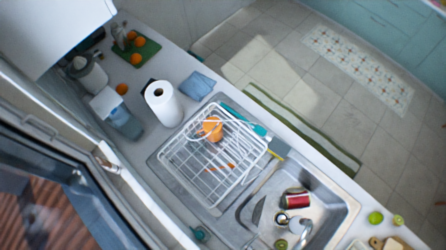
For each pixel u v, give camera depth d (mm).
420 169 1679
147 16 1724
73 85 1209
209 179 941
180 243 622
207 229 816
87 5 520
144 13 1681
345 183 880
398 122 1894
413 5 1558
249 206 1037
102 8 561
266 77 2197
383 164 1745
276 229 981
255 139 997
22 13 395
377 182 1687
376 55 2250
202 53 2380
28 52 466
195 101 1096
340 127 1926
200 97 1097
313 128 1932
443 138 1771
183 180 942
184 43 2317
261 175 926
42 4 422
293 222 847
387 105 1980
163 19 1878
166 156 995
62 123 590
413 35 1756
